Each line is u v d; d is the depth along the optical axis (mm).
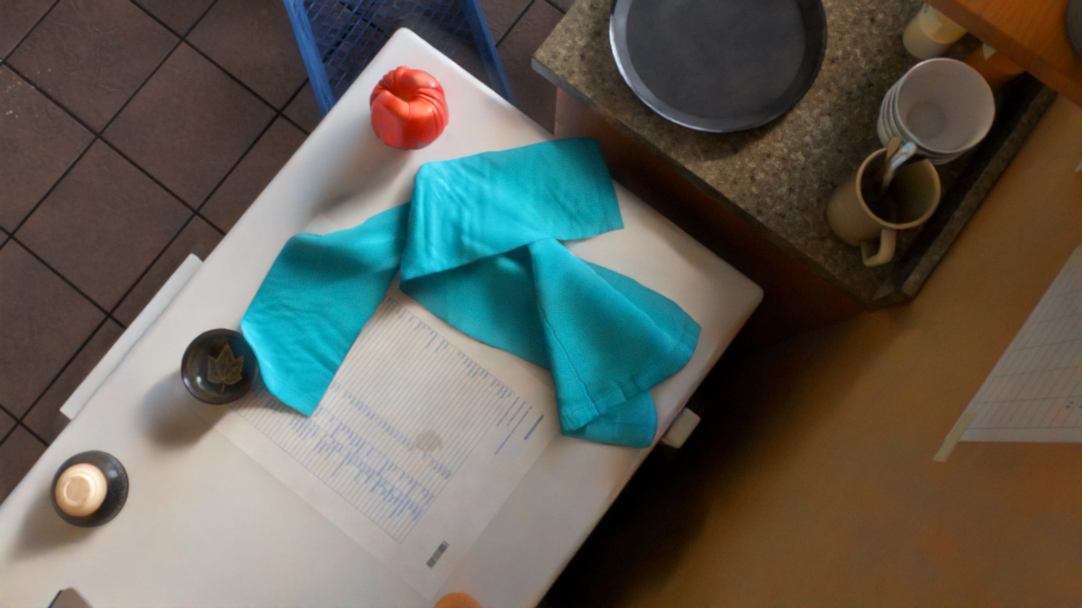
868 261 1032
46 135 2059
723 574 935
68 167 2048
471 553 1078
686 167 1110
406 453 1096
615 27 1120
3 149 2054
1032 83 1091
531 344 1114
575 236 1128
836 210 1058
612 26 1117
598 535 1902
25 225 2026
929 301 938
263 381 1086
